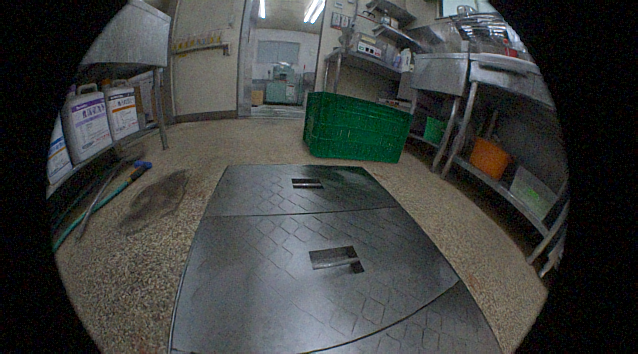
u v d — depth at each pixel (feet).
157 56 1.222
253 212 1.235
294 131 3.826
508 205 1.840
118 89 0.852
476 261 0.893
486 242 1.092
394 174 2.274
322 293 0.755
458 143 2.049
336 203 1.469
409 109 3.296
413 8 2.770
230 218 1.140
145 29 0.680
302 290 0.760
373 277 0.852
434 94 2.696
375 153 2.583
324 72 4.876
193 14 2.376
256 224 1.126
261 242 1.001
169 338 0.368
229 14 2.833
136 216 0.910
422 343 0.464
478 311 0.512
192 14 2.360
